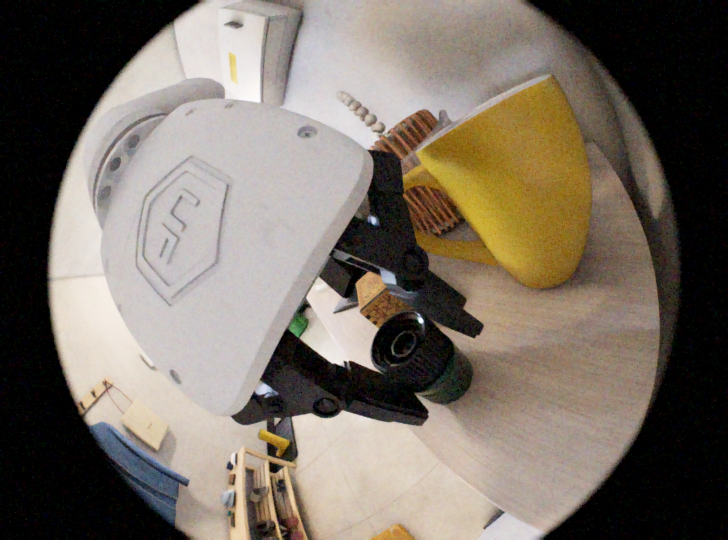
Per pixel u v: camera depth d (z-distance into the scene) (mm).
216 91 71
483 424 59
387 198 63
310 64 231
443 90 182
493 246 81
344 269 260
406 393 75
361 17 99
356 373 72
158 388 646
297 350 73
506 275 111
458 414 73
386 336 90
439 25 77
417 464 530
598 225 56
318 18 107
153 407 475
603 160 52
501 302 101
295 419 1343
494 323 96
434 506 303
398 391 74
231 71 213
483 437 54
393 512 350
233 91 296
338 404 57
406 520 287
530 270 71
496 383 70
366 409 54
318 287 472
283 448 1038
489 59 92
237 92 297
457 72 141
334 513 428
